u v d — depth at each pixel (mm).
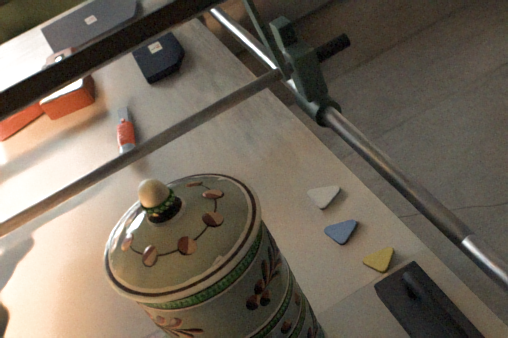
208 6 775
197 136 897
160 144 830
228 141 868
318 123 904
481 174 1865
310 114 908
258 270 453
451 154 1956
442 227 698
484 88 2120
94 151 948
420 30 2460
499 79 2130
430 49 2357
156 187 416
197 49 1069
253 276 449
